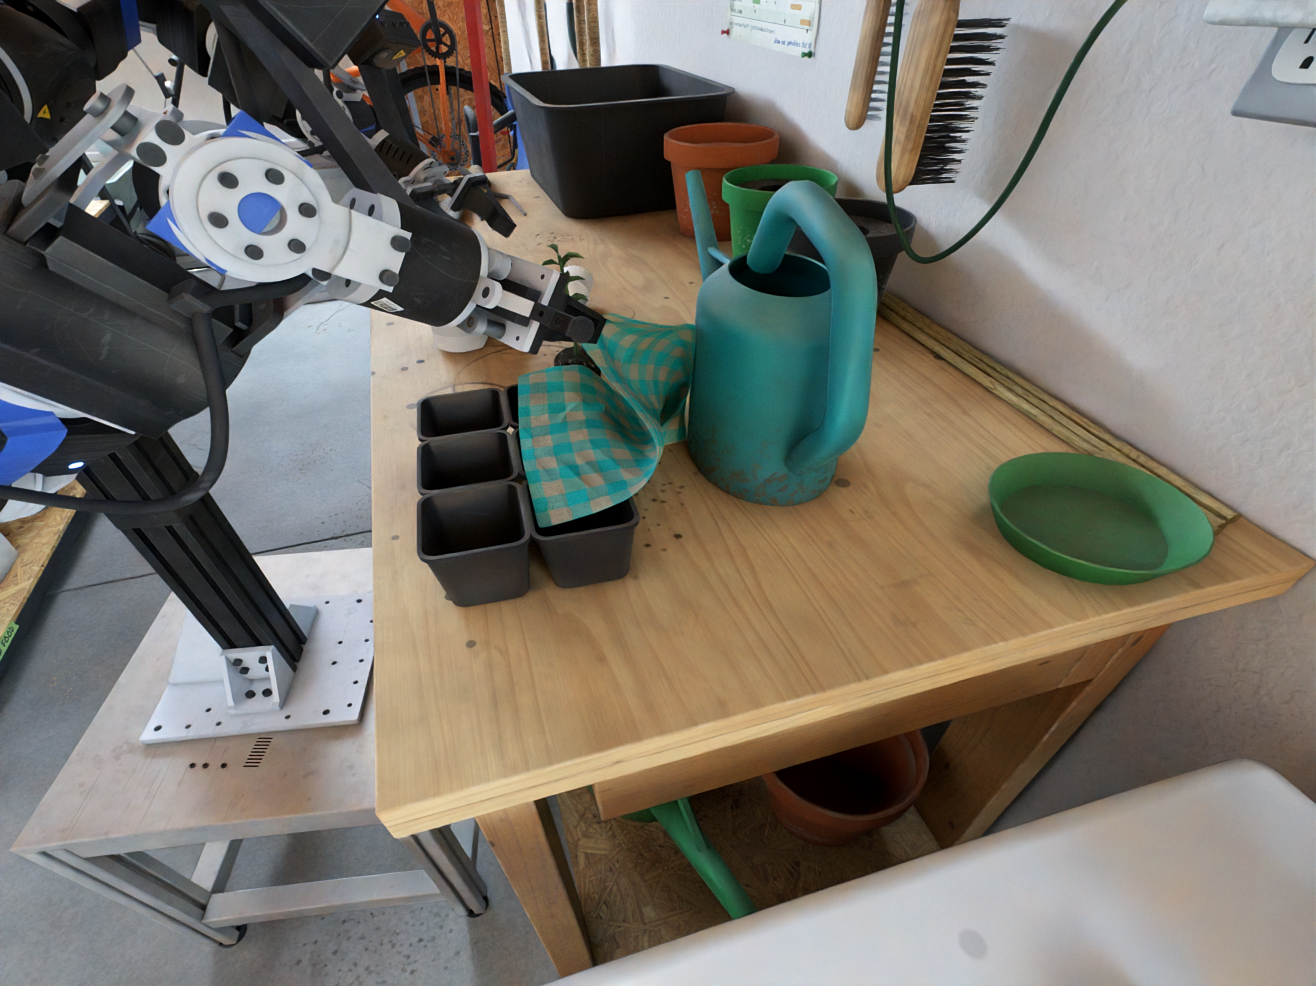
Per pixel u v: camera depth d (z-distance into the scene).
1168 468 0.522
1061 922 0.326
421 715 0.368
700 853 0.698
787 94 0.907
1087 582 0.431
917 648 0.394
